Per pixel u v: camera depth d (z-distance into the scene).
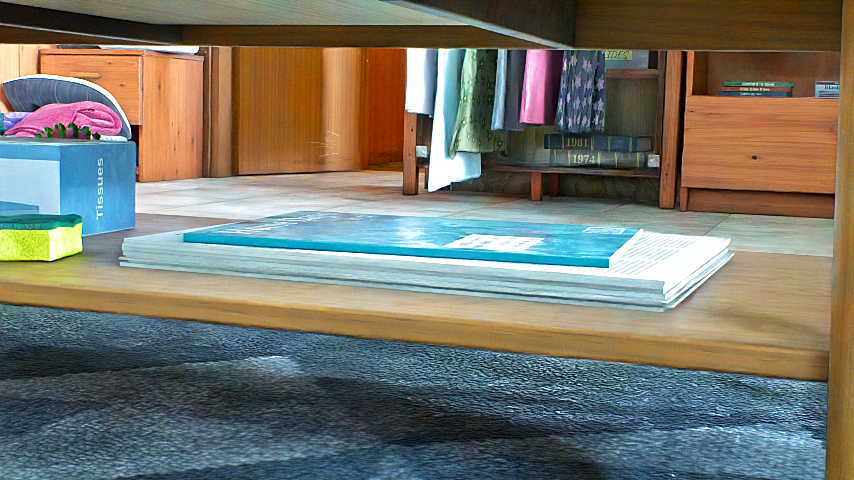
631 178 3.811
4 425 0.930
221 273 0.760
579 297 0.673
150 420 0.957
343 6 0.836
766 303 0.702
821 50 0.950
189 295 0.675
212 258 0.763
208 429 0.934
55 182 0.915
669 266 0.721
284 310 0.654
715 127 3.293
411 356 1.236
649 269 0.704
